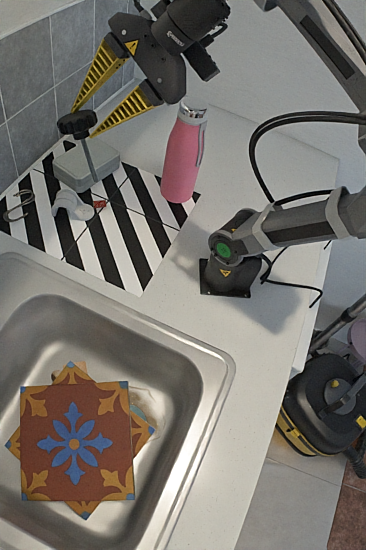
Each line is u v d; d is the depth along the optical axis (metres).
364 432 1.459
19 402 0.660
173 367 0.639
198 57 0.447
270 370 0.604
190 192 0.751
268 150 0.933
